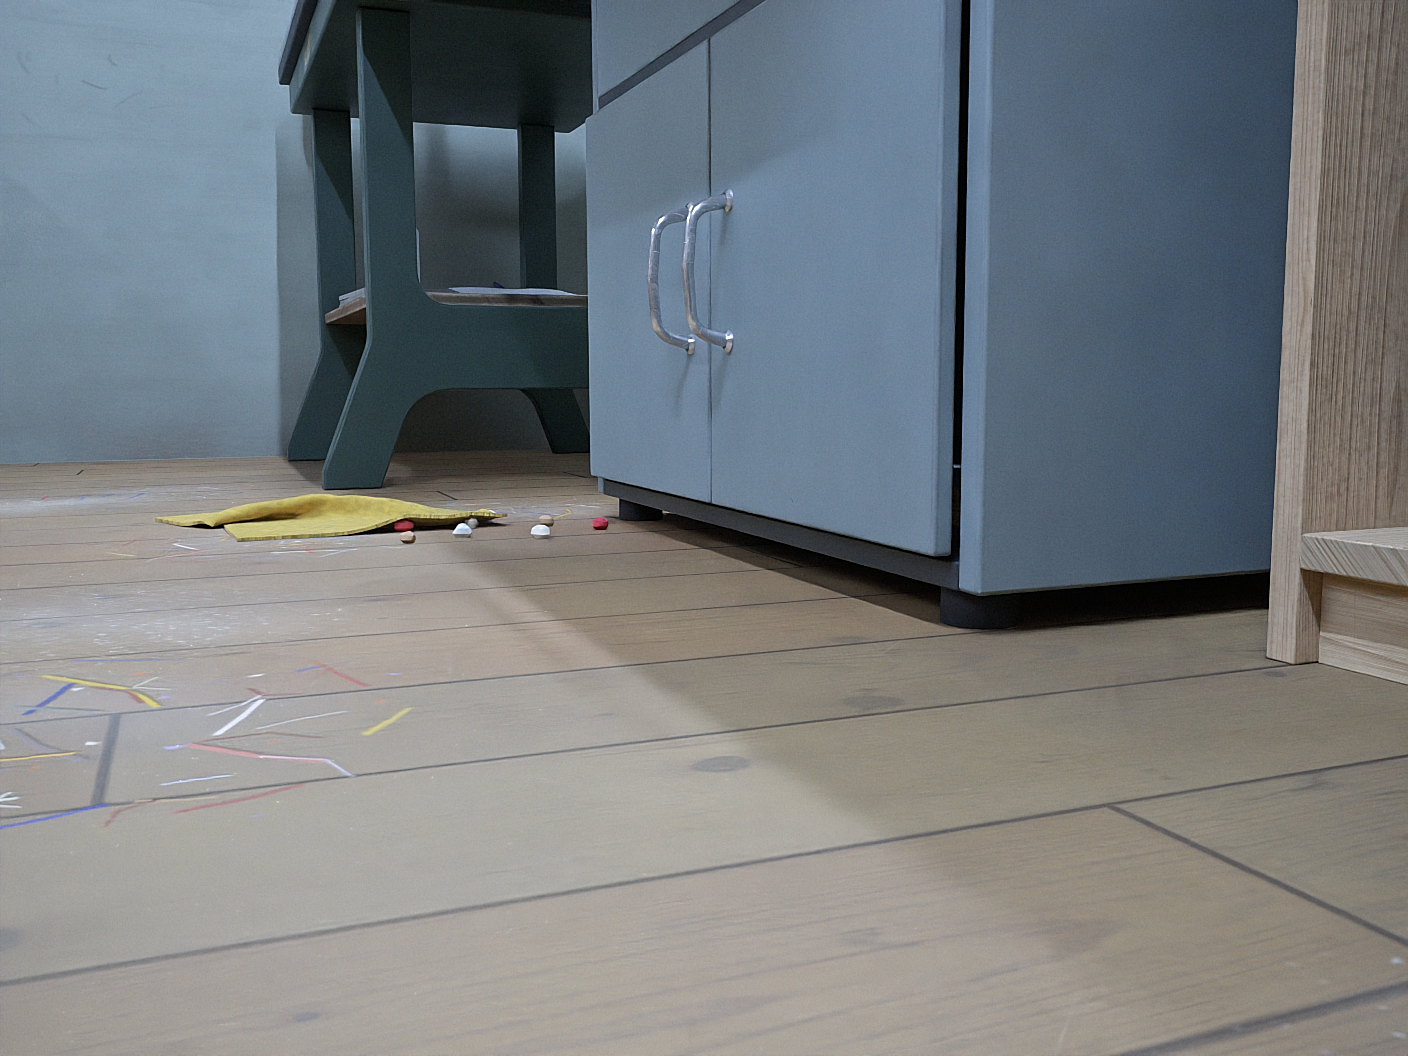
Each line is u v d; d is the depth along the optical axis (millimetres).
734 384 1155
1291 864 457
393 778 561
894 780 554
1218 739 614
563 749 603
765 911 419
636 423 1415
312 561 1233
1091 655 800
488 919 414
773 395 1079
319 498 1563
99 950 393
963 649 820
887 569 950
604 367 1514
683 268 1135
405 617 940
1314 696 695
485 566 1194
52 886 443
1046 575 861
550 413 2969
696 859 465
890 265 890
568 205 3127
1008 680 736
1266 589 1044
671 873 452
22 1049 335
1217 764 575
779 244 1054
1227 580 1090
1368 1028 342
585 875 450
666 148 1287
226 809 521
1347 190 745
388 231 2016
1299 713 661
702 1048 334
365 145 1990
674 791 541
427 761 585
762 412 1102
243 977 375
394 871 455
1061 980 370
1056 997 360
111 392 2787
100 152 2729
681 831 493
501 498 1874
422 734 630
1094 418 862
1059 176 830
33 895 435
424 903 427
